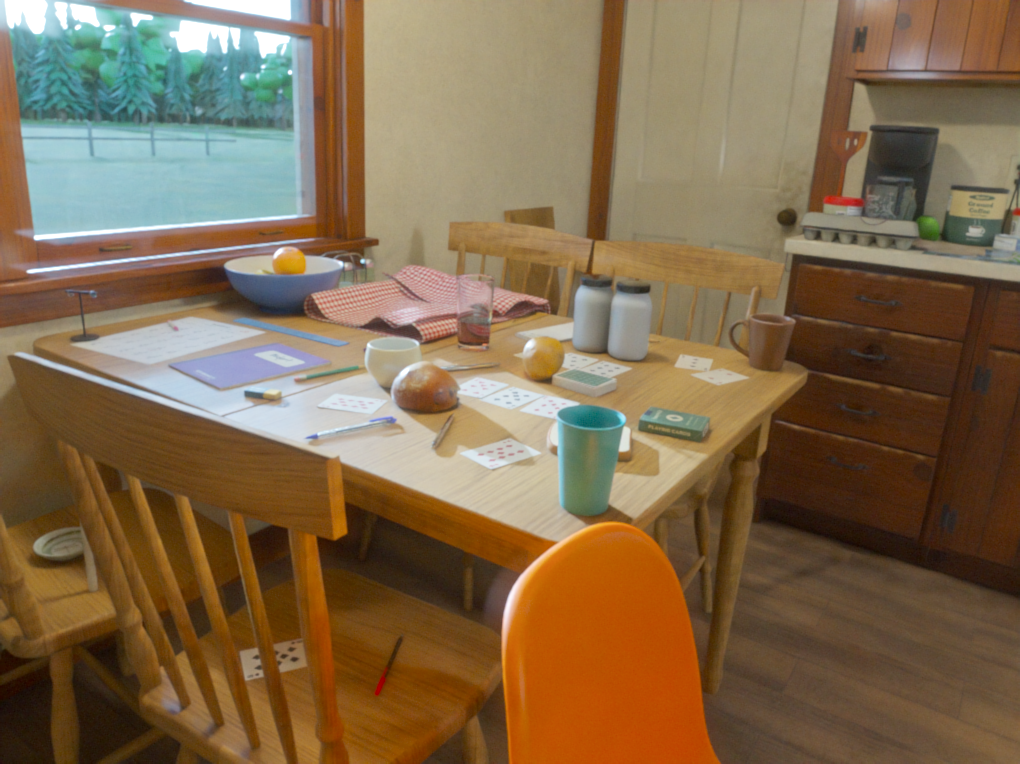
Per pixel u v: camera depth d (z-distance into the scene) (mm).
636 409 1219
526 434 1097
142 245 1687
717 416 1205
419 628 1151
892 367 2102
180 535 1373
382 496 1061
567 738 674
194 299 1767
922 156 2225
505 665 558
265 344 1474
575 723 685
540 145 2818
